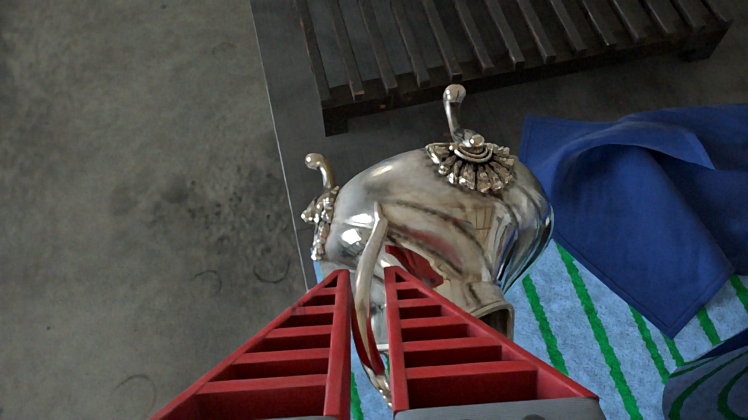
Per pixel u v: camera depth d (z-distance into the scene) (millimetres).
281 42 697
